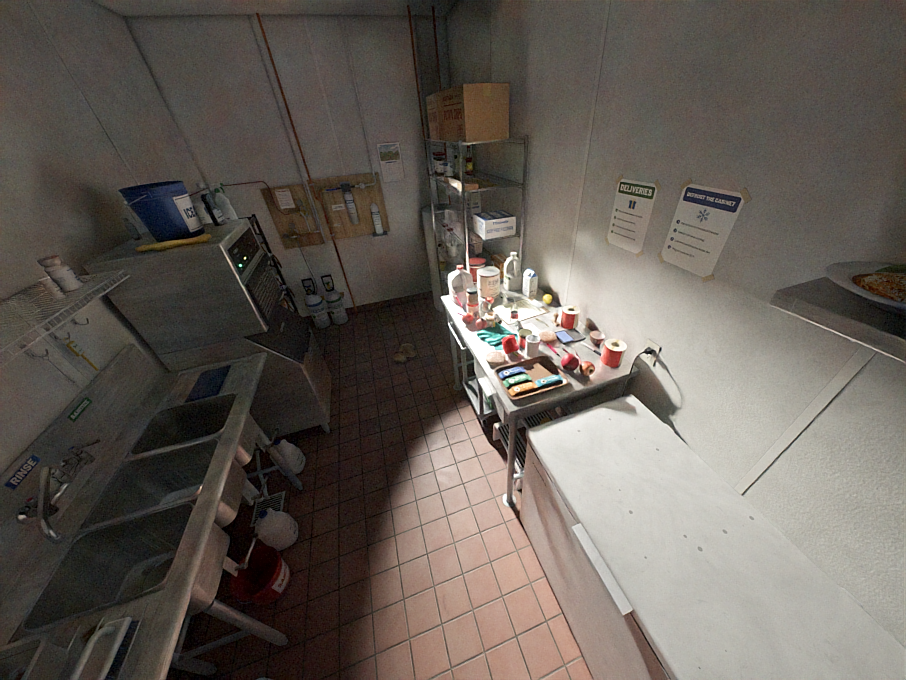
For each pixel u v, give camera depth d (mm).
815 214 763
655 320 1318
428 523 1801
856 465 799
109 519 1092
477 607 1474
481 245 2889
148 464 1243
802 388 876
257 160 2754
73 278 1071
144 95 2122
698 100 953
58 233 1294
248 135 2640
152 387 1563
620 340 1498
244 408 1410
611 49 1198
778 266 863
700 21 893
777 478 996
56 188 1330
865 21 614
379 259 3615
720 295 1035
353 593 1544
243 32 2304
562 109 1546
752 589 816
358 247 3462
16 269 1104
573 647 1340
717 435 1167
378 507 1893
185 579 866
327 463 2163
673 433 1232
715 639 743
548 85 1601
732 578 839
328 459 2189
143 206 1394
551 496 1200
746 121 851
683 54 959
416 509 1871
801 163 765
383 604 1502
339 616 1472
